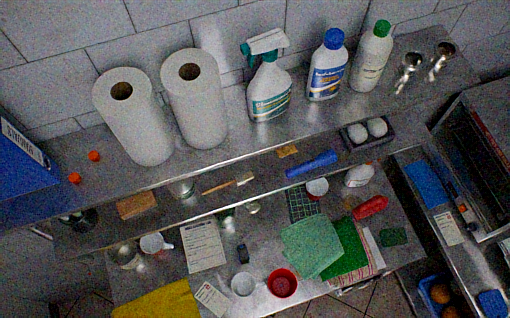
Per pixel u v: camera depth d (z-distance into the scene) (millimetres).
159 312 1554
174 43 852
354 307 2396
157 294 1578
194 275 1610
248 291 1574
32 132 954
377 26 861
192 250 1649
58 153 974
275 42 778
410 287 2246
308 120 1001
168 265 1628
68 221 1144
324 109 1013
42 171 873
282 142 977
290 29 936
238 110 1016
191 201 1255
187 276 1609
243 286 1582
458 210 1703
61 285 2111
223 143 978
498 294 1545
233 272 1613
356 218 1660
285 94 933
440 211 1702
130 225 1227
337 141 1332
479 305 1548
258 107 933
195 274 1612
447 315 2133
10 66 764
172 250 1652
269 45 777
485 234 1558
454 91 1040
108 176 948
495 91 1425
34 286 1977
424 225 2388
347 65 1067
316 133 987
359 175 1641
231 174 1290
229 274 1610
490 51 1374
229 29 870
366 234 1667
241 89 1041
